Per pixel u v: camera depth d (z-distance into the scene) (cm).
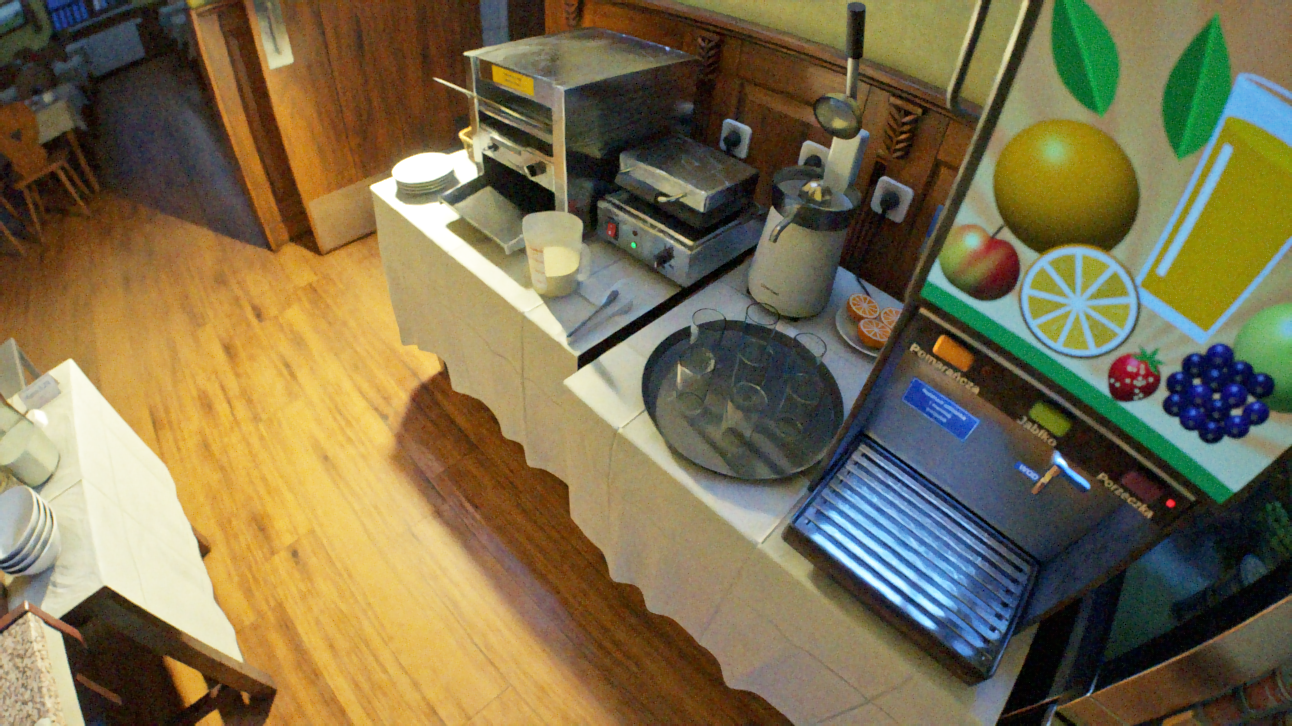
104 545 67.3
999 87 34.0
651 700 125.4
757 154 129.9
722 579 86.4
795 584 74.3
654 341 103.8
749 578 80.4
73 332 195.2
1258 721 41.0
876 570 68.1
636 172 110.2
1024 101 33.2
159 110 397.4
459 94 239.5
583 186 113.6
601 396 94.0
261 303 214.4
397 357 197.8
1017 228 38.6
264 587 134.1
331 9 174.0
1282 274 23.9
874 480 77.8
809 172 103.2
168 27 450.9
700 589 95.5
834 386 96.6
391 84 212.6
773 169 129.0
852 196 99.3
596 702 124.3
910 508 74.7
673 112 120.0
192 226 256.0
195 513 146.0
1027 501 65.3
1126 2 24.2
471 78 113.1
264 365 190.5
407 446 171.7
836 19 99.3
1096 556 53.0
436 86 228.5
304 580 137.4
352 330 206.1
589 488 110.3
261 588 133.7
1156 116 26.6
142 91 450.1
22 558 53.1
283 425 172.7
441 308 134.6
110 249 241.1
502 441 176.0
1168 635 40.7
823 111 89.4
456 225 127.1
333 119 203.3
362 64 197.6
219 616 96.9
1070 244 35.9
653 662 132.2
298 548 143.7
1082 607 63.8
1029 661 68.2
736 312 111.1
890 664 67.0
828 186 96.2
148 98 428.7
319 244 232.9
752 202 117.8
